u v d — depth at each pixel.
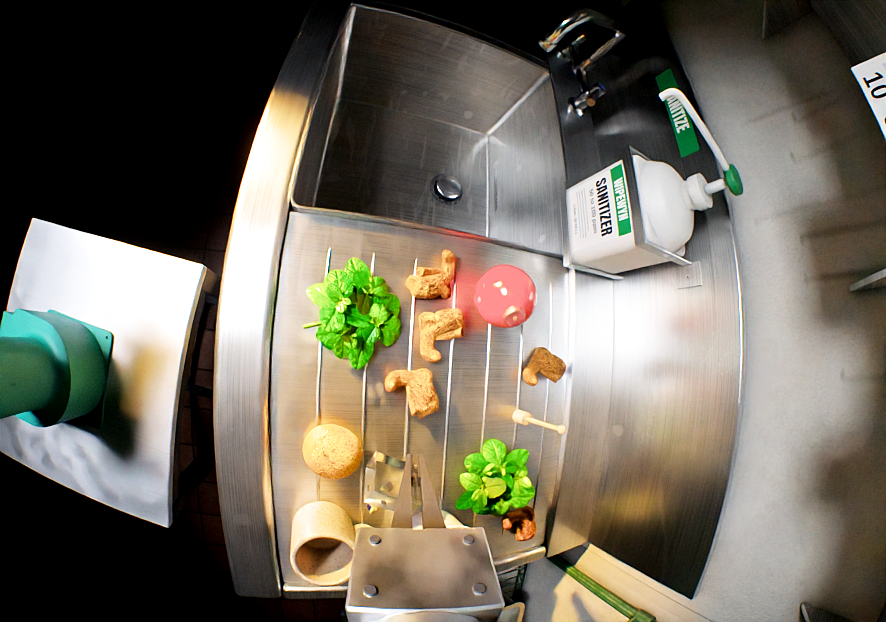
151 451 0.280
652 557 0.363
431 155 0.790
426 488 0.216
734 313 0.327
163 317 0.304
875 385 0.135
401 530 0.149
